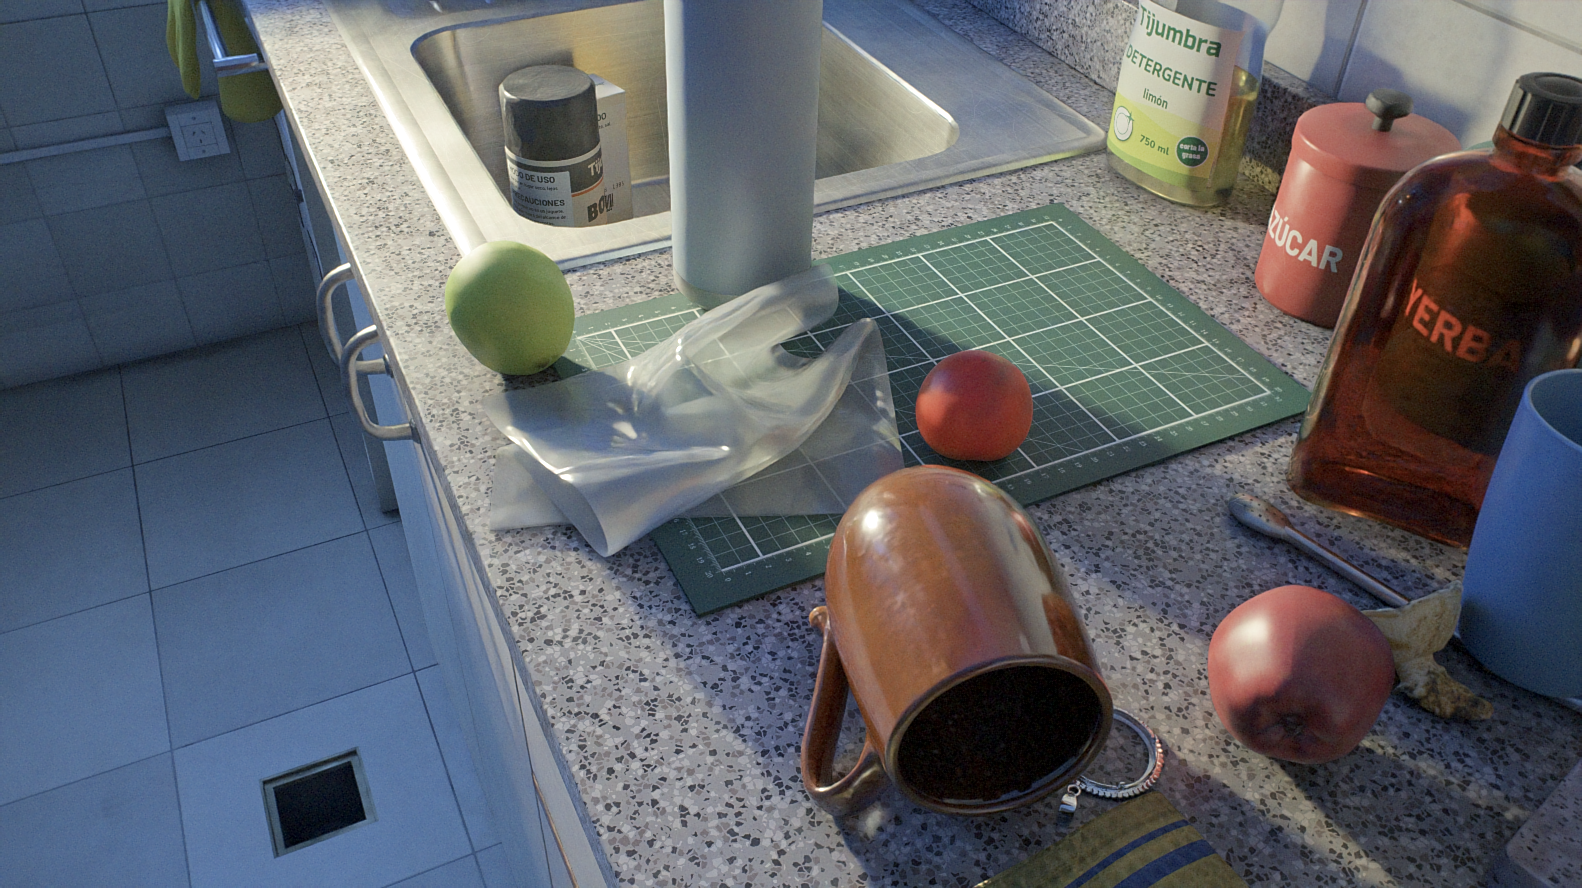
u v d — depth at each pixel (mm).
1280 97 828
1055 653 418
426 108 927
